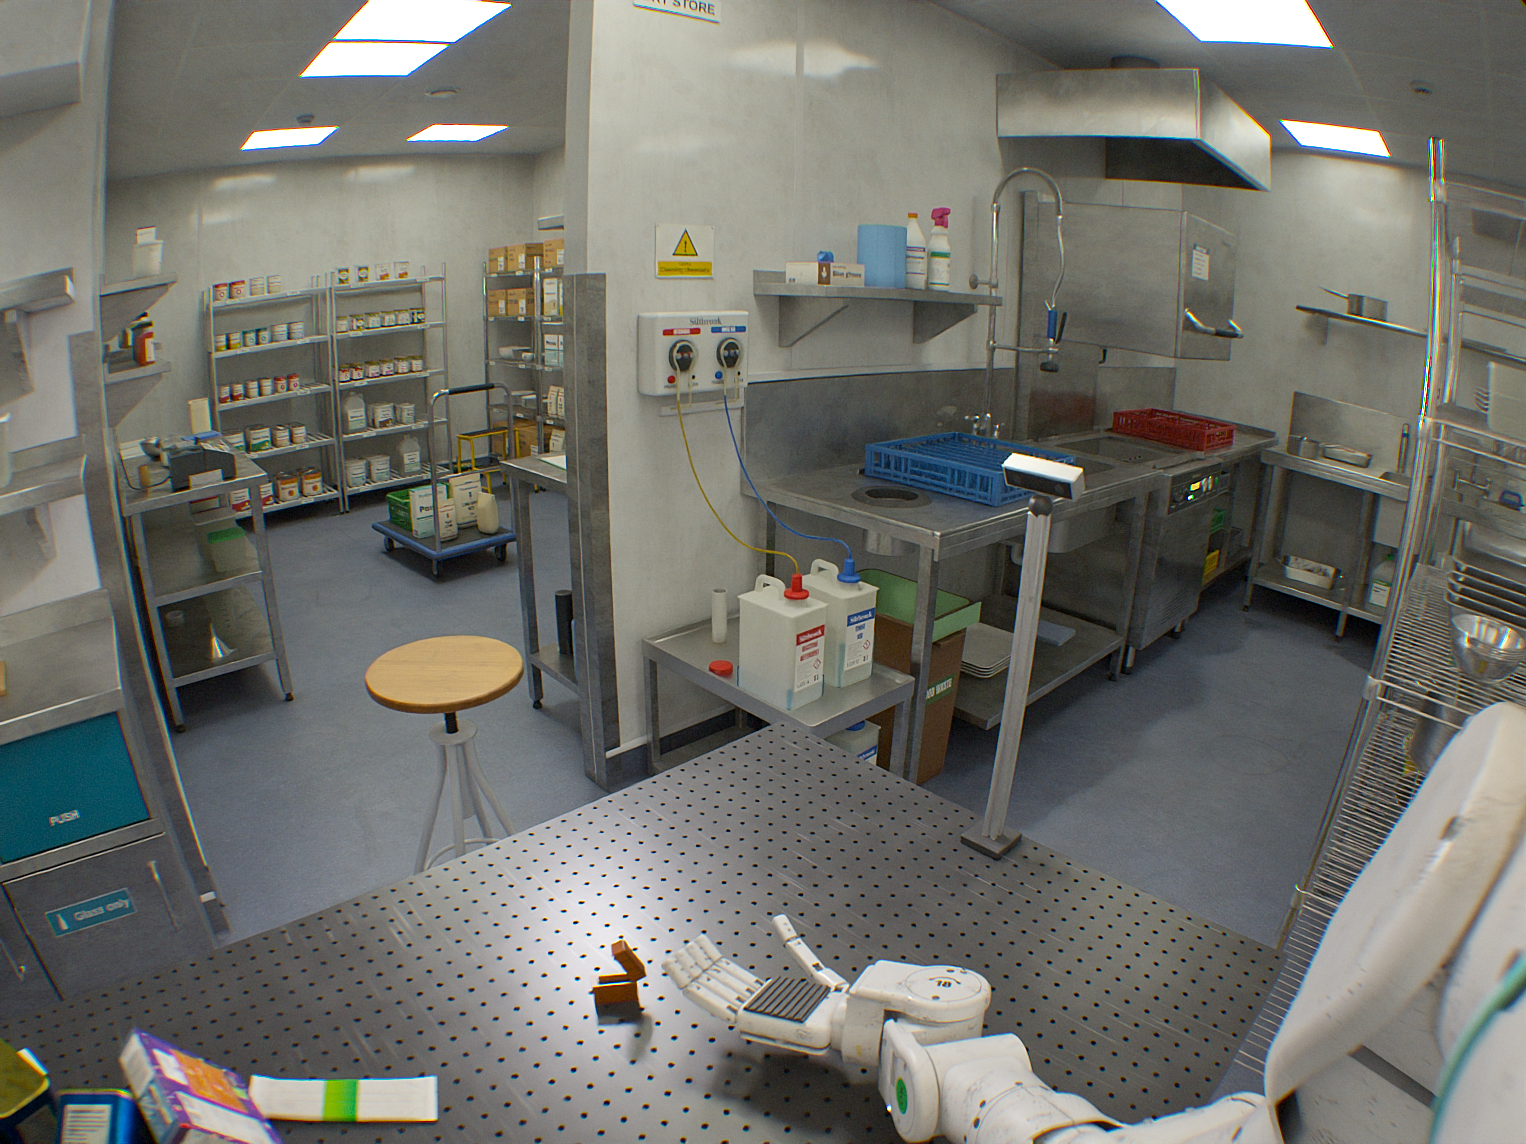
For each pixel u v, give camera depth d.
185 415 5.034
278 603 4.030
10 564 1.289
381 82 3.395
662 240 2.184
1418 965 0.143
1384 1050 0.160
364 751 2.750
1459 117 2.146
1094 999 0.796
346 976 0.801
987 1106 0.499
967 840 1.067
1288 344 4.095
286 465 5.689
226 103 3.119
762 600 2.129
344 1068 0.681
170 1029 0.672
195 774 2.507
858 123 2.518
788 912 0.953
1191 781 2.623
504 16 2.683
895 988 0.666
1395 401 3.671
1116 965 0.842
